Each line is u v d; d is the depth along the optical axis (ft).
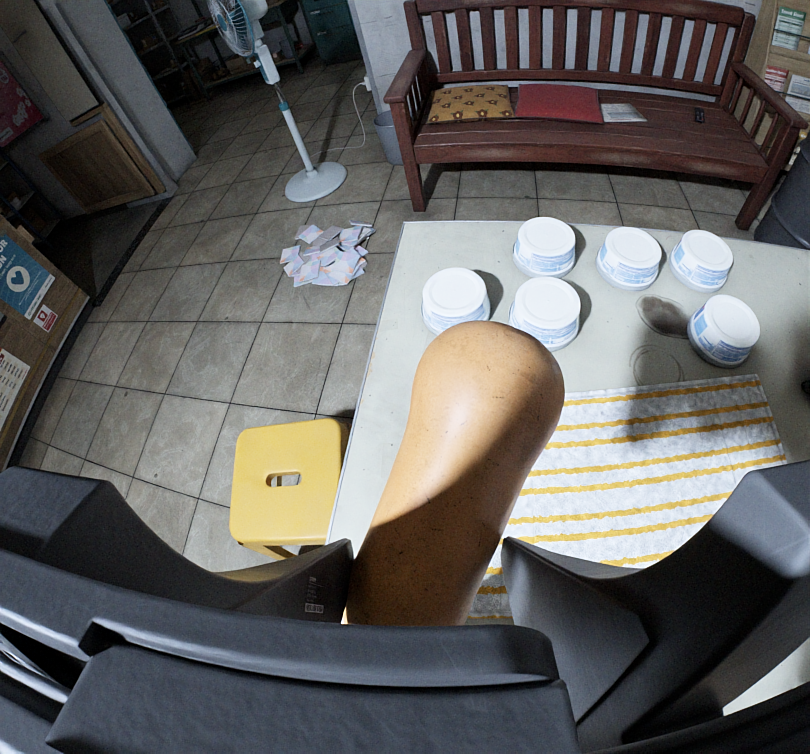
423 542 0.371
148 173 7.585
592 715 0.172
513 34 4.764
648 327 1.633
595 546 1.237
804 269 1.589
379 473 1.554
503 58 5.316
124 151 6.935
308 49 11.421
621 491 1.311
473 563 0.378
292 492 2.569
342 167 7.002
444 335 0.449
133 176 7.582
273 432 2.832
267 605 0.204
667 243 1.853
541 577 0.279
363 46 5.489
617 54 4.735
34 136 6.586
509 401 0.385
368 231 5.752
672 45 4.156
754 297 1.582
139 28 10.980
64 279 5.956
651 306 1.682
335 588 0.348
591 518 1.289
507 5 4.346
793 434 1.228
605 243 1.740
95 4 5.008
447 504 0.379
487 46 5.031
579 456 1.413
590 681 0.177
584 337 1.676
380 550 0.386
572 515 1.311
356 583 0.386
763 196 4.060
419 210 5.958
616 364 1.580
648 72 4.679
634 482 1.315
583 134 4.485
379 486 1.526
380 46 5.464
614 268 1.719
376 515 0.425
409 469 0.408
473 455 0.384
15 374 5.087
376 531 0.406
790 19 2.982
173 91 13.879
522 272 1.926
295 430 2.806
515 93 5.380
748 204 4.326
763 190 3.983
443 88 5.540
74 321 6.286
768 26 3.154
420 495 0.388
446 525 0.374
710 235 1.639
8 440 4.933
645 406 1.448
